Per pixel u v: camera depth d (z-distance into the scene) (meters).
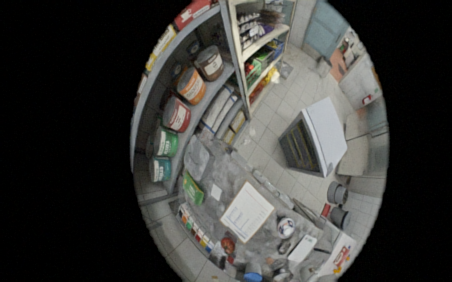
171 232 0.197
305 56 1.742
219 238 0.382
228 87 0.661
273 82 1.401
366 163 0.533
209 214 0.406
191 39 0.291
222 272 0.250
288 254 0.367
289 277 0.288
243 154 1.355
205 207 0.411
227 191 0.431
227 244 0.331
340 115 1.499
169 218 0.247
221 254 0.359
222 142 0.738
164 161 0.313
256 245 0.383
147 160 0.262
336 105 1.534
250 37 0.460
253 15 0.296
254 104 1.330
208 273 0.185
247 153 1.358
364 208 0.507
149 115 0.240
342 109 1.530
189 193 0.370
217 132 0.813
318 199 1.249
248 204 0.419
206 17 0.119
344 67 1.922
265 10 0.426
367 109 0.629
